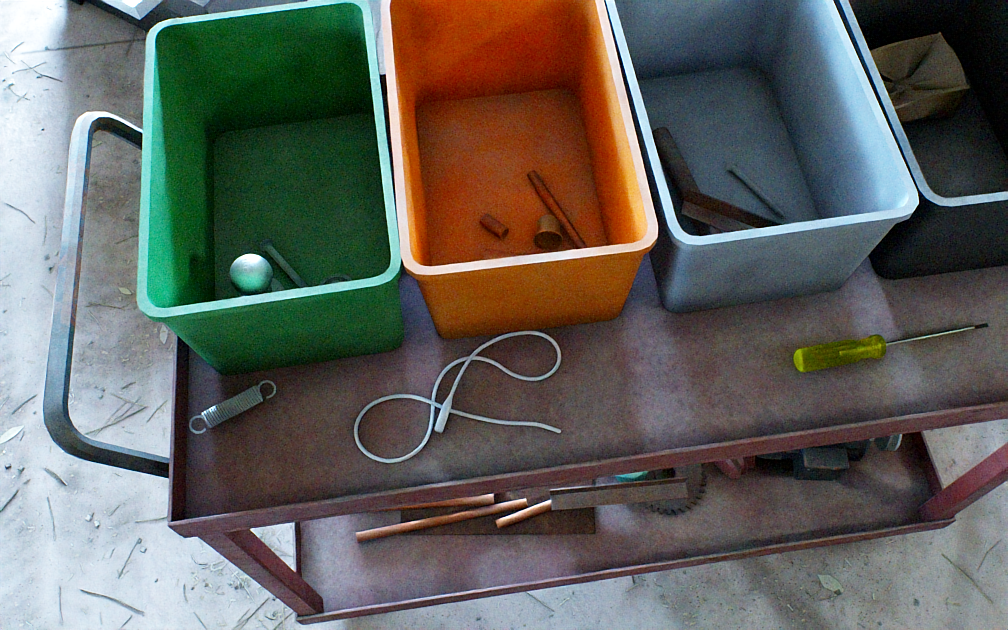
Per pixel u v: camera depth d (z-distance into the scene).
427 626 1.687
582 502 1.565
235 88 1.179
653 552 1.545
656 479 1.553
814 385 1.055
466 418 1.044
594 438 1.029
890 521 1.562
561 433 1.033
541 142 1.224
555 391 1.057
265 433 1.039
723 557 1.513
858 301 1.106
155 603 1.716
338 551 1.555
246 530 1.107
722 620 1.683
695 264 0.979
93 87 2.320
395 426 1.041
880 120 0.994
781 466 1.606
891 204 0.984
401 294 1.122
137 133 1.159
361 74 1.190
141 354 1.962
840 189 1.093
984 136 1.216
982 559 1.726
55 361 0.940
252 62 1.147
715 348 1.079
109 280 2.050
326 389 1.064
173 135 1.075
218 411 1.031
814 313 1.099
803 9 1.136
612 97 1.044
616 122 1.036
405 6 1.115
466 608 1.701
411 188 1.032
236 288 1.000
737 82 1.268
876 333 1.085
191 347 0.997
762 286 1.062
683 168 1.167
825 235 0.963
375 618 1.696
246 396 1.039
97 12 2.445
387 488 1.006
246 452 1.029
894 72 1.225
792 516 1.569
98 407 1.906
